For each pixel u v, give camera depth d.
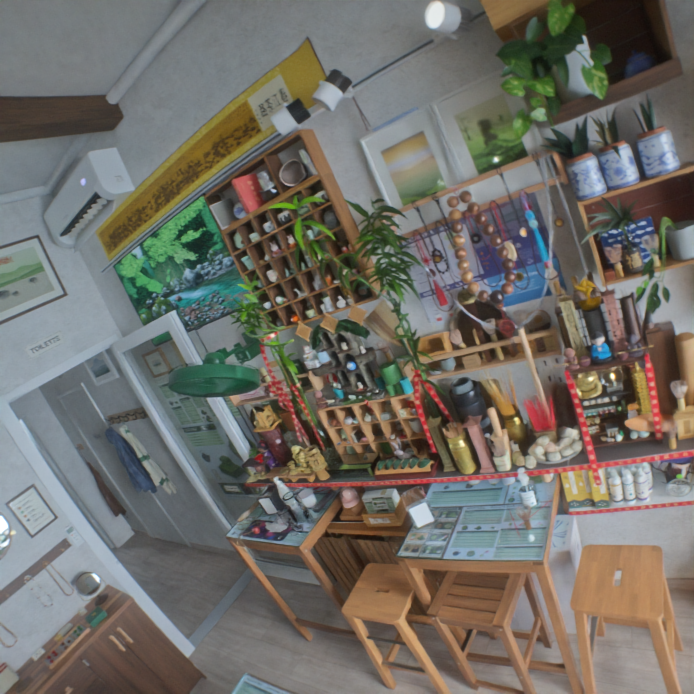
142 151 2.203
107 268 2.798
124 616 2.263
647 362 1.265
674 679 1.264
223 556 3.996
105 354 3.344
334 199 1.725
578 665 1.739
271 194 1.826
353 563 2.402
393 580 1.955
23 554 2.196
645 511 1.747
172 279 2.440
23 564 2.181
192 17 1.700
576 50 1.039
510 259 1.457
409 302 1.875
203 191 2.105
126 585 2.635
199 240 2.203
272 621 2.918
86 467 4.944
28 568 2.185
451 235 1.656
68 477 4.724
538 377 1.741
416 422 2.004
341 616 2.732
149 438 3.632
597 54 1.001
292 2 1.488
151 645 2.334
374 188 1.715
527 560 1.368
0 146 1.969
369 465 2.163
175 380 1.931
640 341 1.373
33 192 2.630
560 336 1.609
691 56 1.030
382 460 2.024
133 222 2.481
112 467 4.479
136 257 2.518
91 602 2.403
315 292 1.957
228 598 3.346
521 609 1.994
